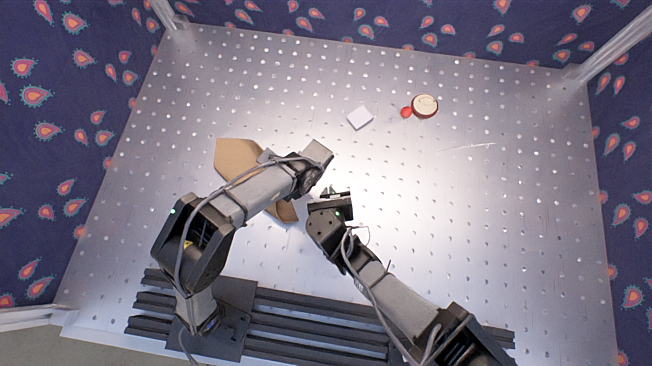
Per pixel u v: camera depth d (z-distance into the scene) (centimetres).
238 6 97.1
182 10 102.5
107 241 83.8
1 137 61.9
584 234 83.7
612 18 80.9
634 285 73.1
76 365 142.9
